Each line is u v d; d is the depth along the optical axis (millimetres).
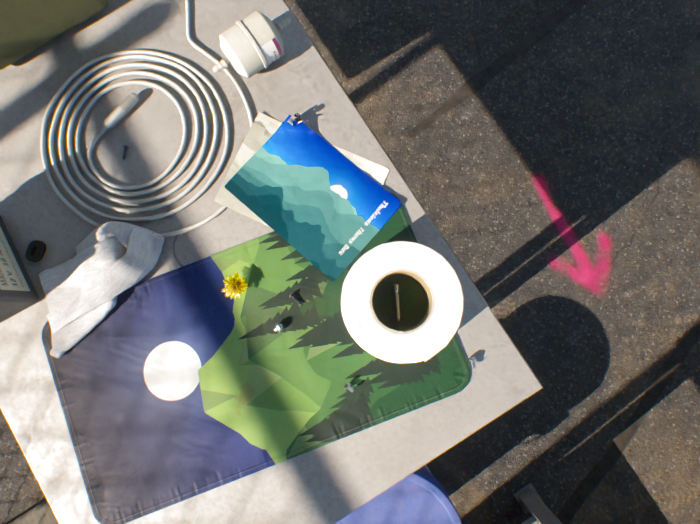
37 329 683
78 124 714
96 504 648
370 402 653
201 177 700
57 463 659
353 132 705
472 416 649
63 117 716
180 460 651
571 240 1432
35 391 672
